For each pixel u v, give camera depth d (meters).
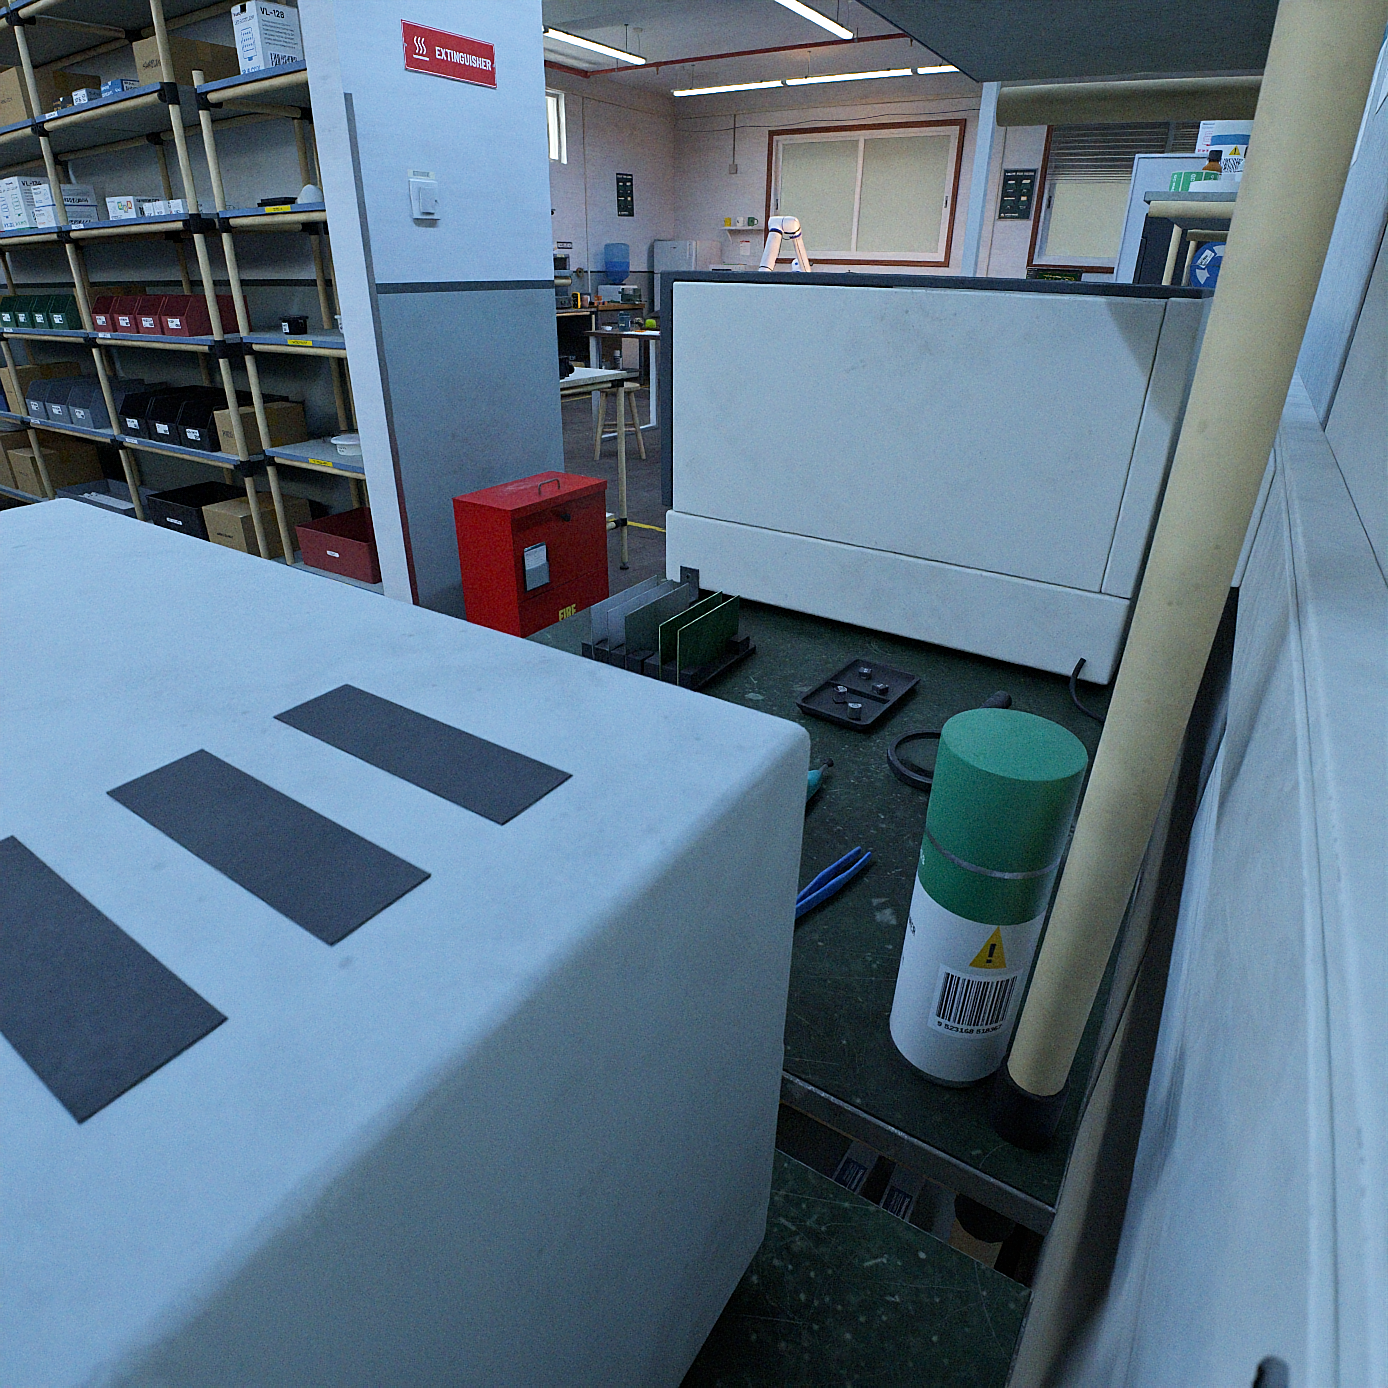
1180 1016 0.468
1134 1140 0.488
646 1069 0.195
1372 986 0.119
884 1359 0.322
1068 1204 0.765
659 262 9.233
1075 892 0.340
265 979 0.147
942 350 0.795
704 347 0.931
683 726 0.231
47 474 3.680
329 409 3.043
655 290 9.395
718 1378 0.316
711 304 0.906
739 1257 0.320
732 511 0.994
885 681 0.861
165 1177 0.113
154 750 0.215
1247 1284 0.110
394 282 1.988
